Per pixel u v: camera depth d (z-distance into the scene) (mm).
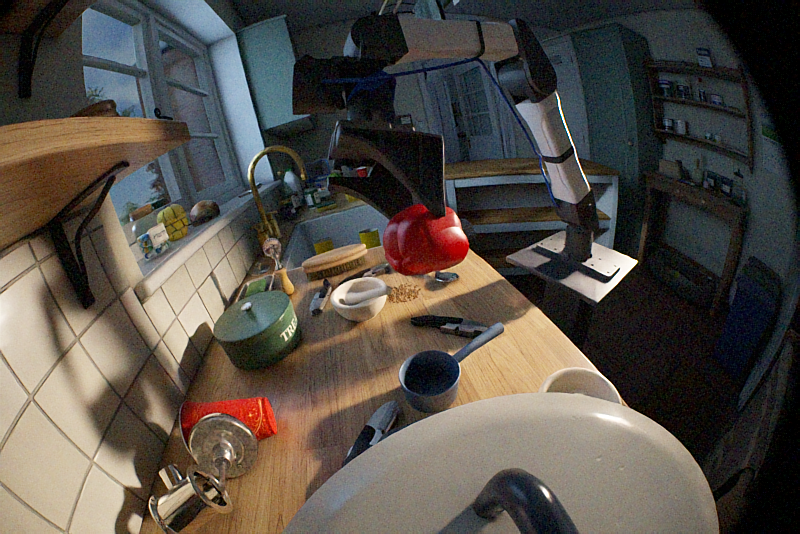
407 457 101
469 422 108
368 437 274
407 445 108
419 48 248
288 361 437
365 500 87
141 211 444
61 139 76
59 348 180
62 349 184
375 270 615
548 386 230
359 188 316
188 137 235
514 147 2352
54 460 120
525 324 374
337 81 251
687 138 854
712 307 818
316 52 1834
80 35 145
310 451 286
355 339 450
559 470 71
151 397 318
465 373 334
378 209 321
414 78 2018
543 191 1634
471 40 250
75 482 132
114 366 265
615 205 1246
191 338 472
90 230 258
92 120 98
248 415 287
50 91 138
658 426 65
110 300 285
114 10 314
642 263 1619
